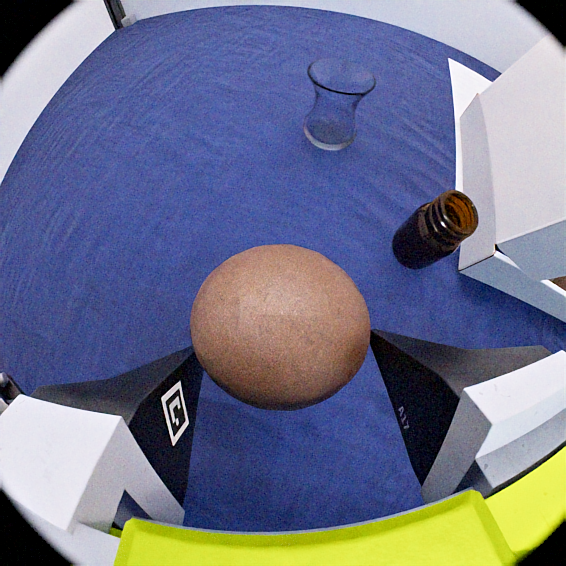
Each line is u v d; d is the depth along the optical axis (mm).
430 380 57
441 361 61
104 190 262
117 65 320
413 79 326
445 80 335
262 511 202
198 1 350
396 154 286
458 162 291
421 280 256
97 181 265
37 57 204
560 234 134
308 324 71
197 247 252
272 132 284
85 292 237
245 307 69
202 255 251
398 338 88
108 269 244
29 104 256
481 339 246
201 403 223
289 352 69
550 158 138
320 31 346
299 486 210
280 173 272
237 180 269
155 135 280
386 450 221
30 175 266
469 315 251
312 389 75
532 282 207
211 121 286
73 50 286
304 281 75
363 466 217
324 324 73
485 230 219
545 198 145
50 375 215
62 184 263
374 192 273
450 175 286
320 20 359
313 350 71
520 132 174
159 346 232
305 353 70
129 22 354
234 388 75
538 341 249
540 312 256
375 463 218
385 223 266
